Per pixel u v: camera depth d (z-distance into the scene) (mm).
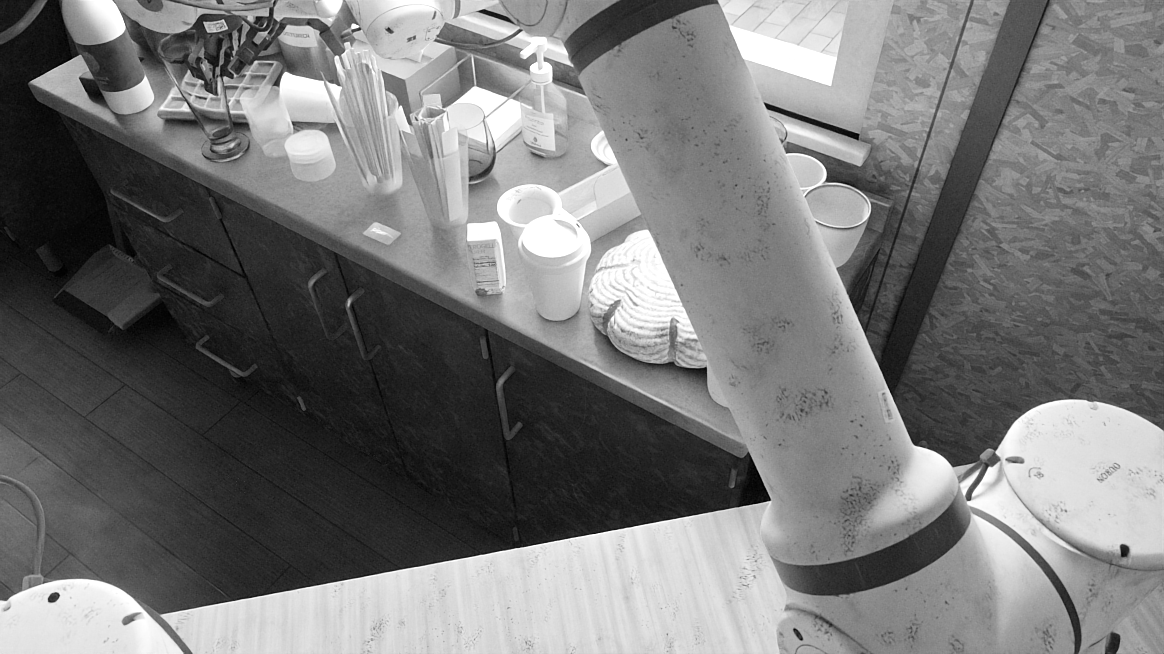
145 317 2398
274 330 1750
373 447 1867
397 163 1400
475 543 1951
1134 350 1216
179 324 2082
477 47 1212
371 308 1433
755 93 638
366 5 1099
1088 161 1084
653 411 1104
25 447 2151
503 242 1272
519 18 659
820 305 632
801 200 645
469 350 1334
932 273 1317
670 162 621
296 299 1585
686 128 612
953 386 1448
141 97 1498
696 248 633
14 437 2172
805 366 630
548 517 1577
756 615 939
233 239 1571
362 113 1243
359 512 2010
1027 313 1276
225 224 1548
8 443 2160
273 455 2118
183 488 2063
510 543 1773
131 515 2019
